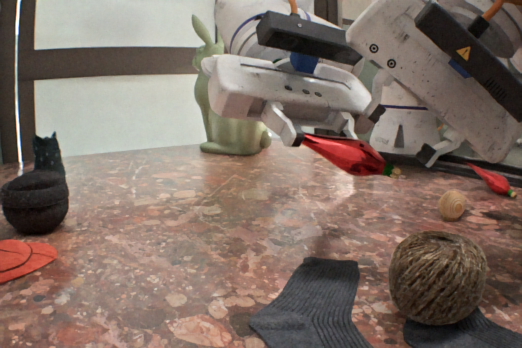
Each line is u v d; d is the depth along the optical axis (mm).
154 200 642
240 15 495
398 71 343
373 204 613
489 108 338
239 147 1091
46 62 1137
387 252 423
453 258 252
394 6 330
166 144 1436
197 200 643
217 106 389
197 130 1493
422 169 894
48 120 1193
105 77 1273
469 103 340
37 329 263
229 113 394
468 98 339
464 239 277
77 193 682
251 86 389
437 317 252
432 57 336
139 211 581
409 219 534
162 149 1221
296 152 1145
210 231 500
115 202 627
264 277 373
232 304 322
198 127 1493
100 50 1227
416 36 336
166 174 847
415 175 827
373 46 340
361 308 309
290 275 376
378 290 338
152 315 300
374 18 335
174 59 1374
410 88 347
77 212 569
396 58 341
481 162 906
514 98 277
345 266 385
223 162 987
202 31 1080
